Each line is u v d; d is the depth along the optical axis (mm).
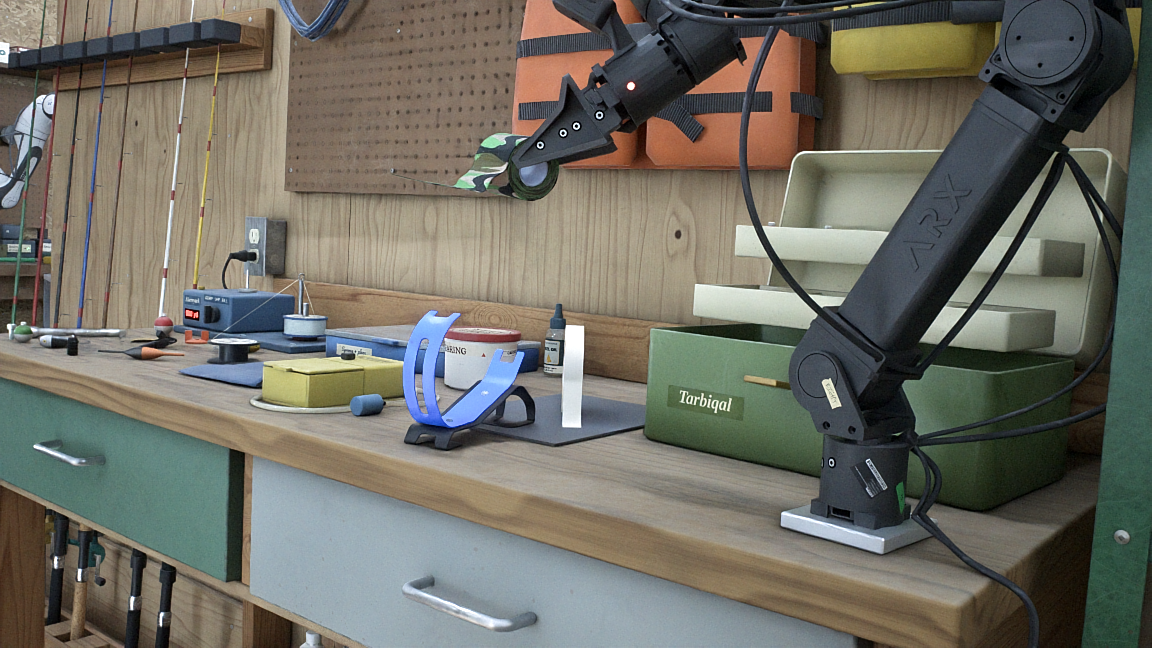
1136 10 1009
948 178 676
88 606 2546
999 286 1107
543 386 1392
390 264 1837
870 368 712
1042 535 770
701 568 718
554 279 1601
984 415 823
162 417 1160
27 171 2510
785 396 946
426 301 1747
